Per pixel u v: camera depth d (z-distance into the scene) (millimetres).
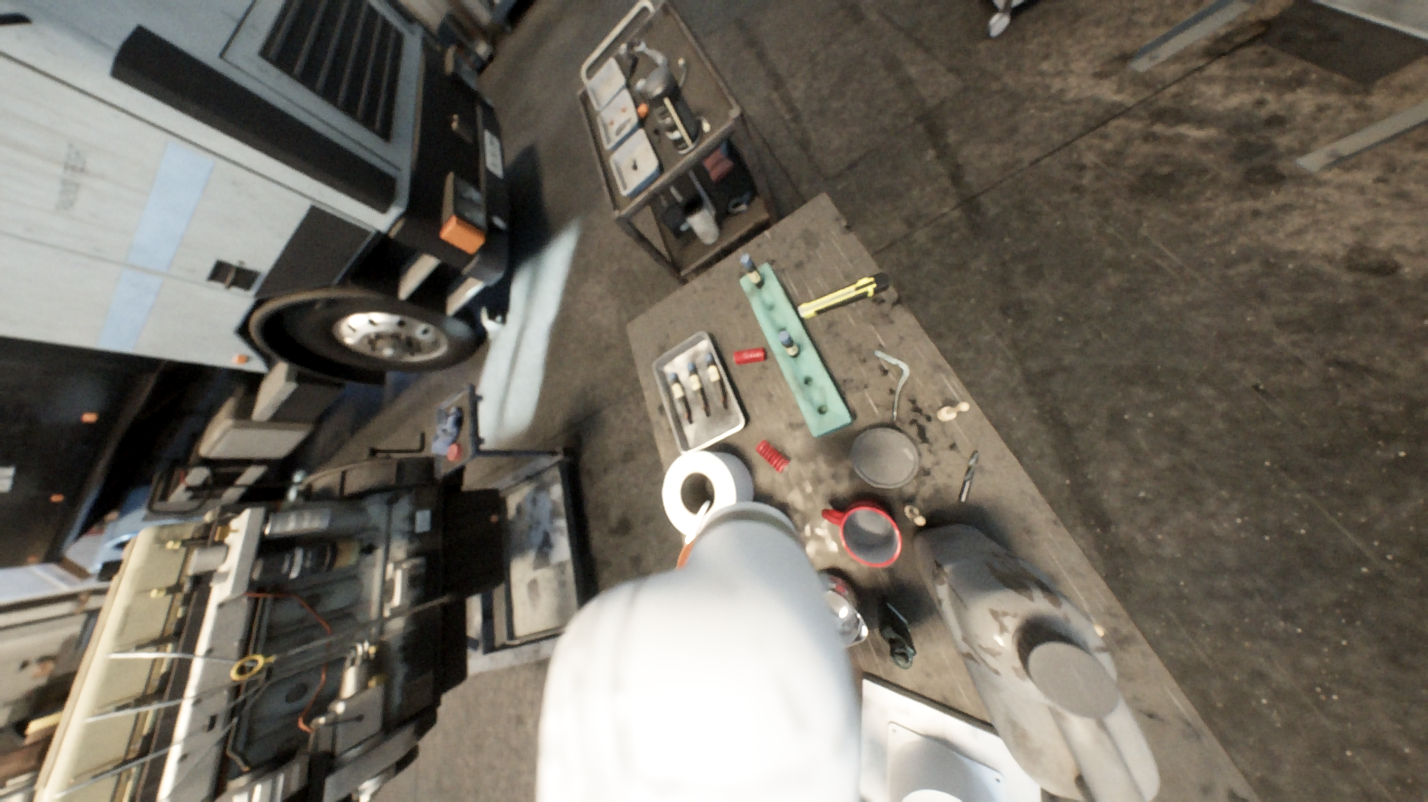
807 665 90
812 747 83
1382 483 761
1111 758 208
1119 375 1001
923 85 1500
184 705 753
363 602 1084
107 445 2470
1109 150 1130
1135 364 990
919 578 468
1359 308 826
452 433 1260
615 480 1856
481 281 2170
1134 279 1031
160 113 1133
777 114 1878
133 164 1217
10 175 1147
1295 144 935
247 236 1530
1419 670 695
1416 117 844
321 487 1166
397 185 1676
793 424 602
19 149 1105
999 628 243
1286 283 889
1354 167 877
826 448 566
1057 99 1237
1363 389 799
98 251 1406
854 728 91
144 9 1114
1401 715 694
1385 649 717
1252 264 924
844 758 85
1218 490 868
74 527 3313
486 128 2575
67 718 699
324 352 2365
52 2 944
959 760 391
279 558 891
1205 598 841
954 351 1218
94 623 5321
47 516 2964
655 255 1124
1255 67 1006
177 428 3422
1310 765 728
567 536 1702
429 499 1319
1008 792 375
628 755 93
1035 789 366
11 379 1803
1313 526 790
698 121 910
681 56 1016
